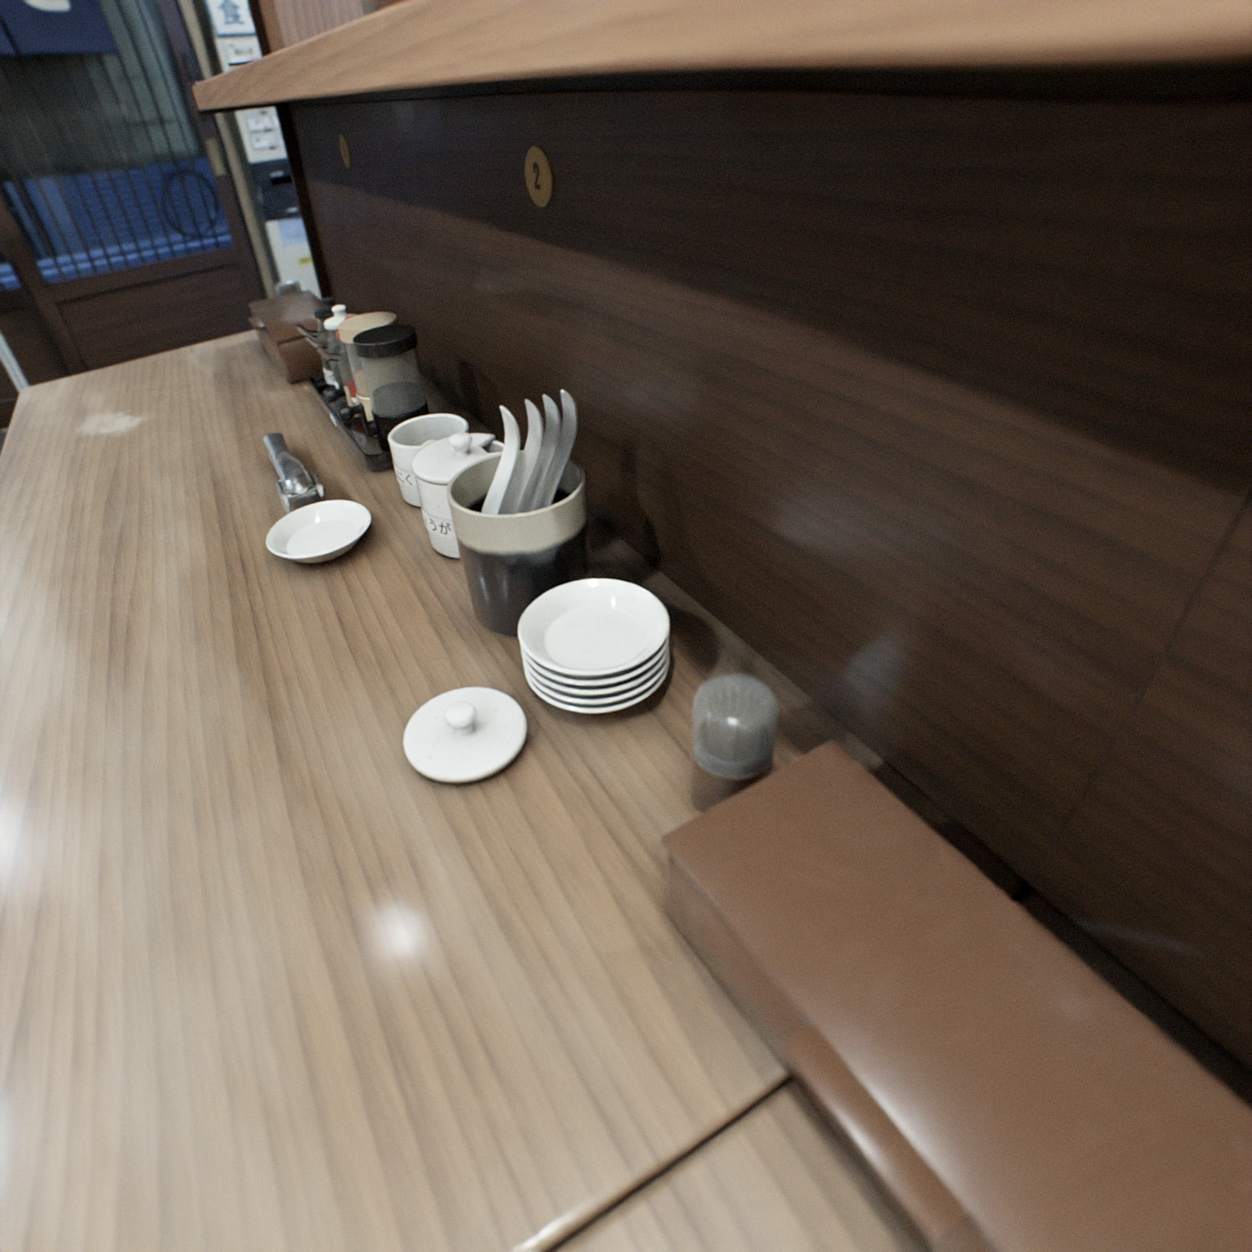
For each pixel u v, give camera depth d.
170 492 0.721
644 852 0.376
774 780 0.330
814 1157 0.262
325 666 0.498
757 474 0.420
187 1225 0.249
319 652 0.510
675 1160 0.268
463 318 0.733
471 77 0.267
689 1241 0.243
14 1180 0.262
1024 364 0.255
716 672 0.479
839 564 0.388
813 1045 0.239
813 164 0.300
